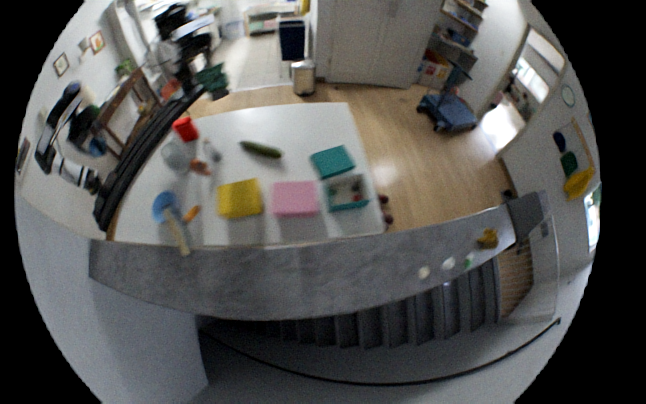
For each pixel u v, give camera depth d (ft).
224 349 5.329
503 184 4.733
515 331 1.396
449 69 5.842
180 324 2.777
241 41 9.142
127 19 1.948
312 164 1.877
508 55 2.592
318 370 3.935
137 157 1.783
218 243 1.513
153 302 1.042
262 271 1.251
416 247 1.327
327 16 3.943
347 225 1.612
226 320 9.961
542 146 2.498
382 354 4.249
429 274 1.223
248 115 2.197
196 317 7.723
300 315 1.120
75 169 0.875
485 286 3.632
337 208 1.595
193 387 1.942
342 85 6.413
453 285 4.353
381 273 1.249
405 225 4.089
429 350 3.380
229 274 1.227
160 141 2.055
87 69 1.487
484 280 3.750
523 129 3.384
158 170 1.842
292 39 5.188
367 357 4.309
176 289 1.130
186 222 1.292
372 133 5.307
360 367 3.730
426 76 6.516
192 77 1.191
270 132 2.061
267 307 1.137
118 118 3.873
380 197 4.189
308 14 5.265
